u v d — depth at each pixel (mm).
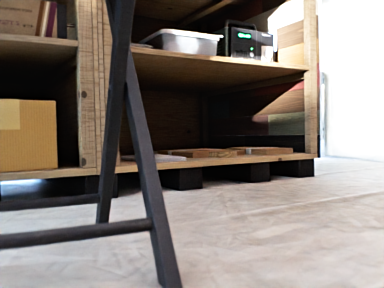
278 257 493
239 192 1028
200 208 822
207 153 1264
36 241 381
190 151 1324
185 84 1665
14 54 998
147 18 1839
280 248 532
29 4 905
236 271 447
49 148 926
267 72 1388
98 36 952
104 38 961
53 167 931
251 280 419
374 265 450
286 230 626
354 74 2126
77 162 1120
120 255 514
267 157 1253
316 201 862
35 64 1146
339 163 1895
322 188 1076
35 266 476
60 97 1289
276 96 1552
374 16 1992
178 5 1366
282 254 505
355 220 684
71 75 1147
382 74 1967
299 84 1444
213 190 1087
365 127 2068
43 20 923
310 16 1350
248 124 1710
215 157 1238
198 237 594
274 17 1549
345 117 2182
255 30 1491
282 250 522
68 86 1184
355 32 2110
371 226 637
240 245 549
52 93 1404
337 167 1689
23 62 1110
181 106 1944
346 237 576
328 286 394
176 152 1333
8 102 873
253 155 1327
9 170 877
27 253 530
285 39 1500
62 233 392
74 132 1139
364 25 2053
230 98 1821
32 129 904
